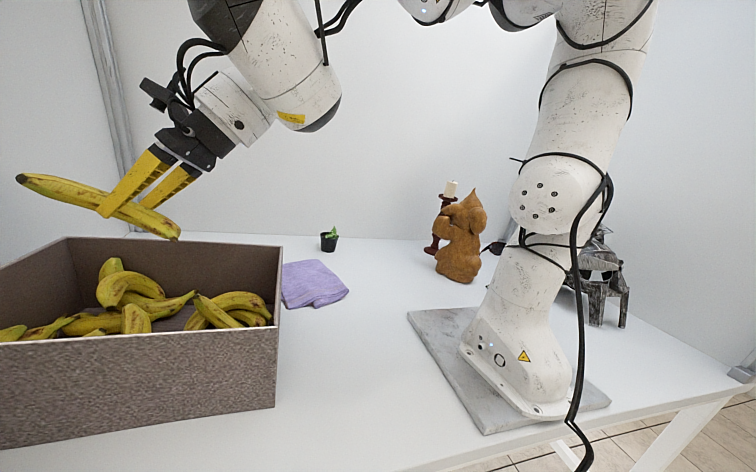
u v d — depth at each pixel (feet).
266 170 2.919
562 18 1.286
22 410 0.998
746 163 2.281
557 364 1.516
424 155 3.394
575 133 1.262
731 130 2.358
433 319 2.106
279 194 3.061
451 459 1.269
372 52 2.769
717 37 2.464
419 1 1.082
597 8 1.181
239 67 0.956
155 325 1.641
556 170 1.209
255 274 1.886
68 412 1.047
